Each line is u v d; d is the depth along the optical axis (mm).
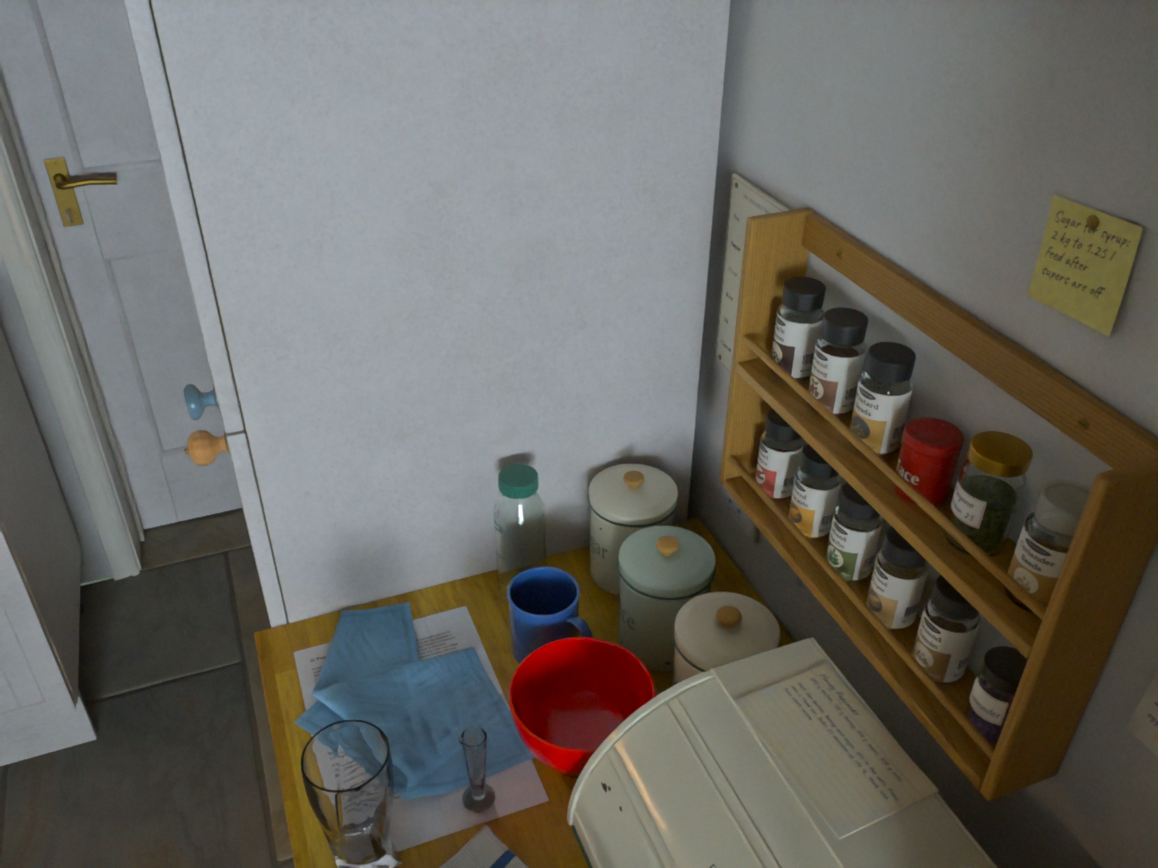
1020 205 732
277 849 1966
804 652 950
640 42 992
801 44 943
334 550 1185
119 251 2332
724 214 1151
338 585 1215
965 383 828
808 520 1018
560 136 1013
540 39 953
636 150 1053
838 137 920
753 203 1068
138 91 2182
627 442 1266
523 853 965
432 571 1259
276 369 1033
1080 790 800
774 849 793
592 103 1007
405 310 1052
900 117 835
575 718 1075
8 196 2024
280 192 939
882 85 848
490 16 925
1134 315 660
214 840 1981
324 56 890
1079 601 678
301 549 1166
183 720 2223
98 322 2400
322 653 1175
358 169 955
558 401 1191
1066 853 831
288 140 916
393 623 1213
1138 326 659
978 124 754
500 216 1035
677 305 1181
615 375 1202
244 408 1043
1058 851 840
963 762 814
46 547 2100
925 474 824
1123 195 649
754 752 861
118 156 2236
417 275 1036
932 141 805
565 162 1030
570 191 1050
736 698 904
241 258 958
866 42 855
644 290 1152
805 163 978
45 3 2034
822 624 1135
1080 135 670
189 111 872
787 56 968
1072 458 736
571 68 980
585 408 1212
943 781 976
